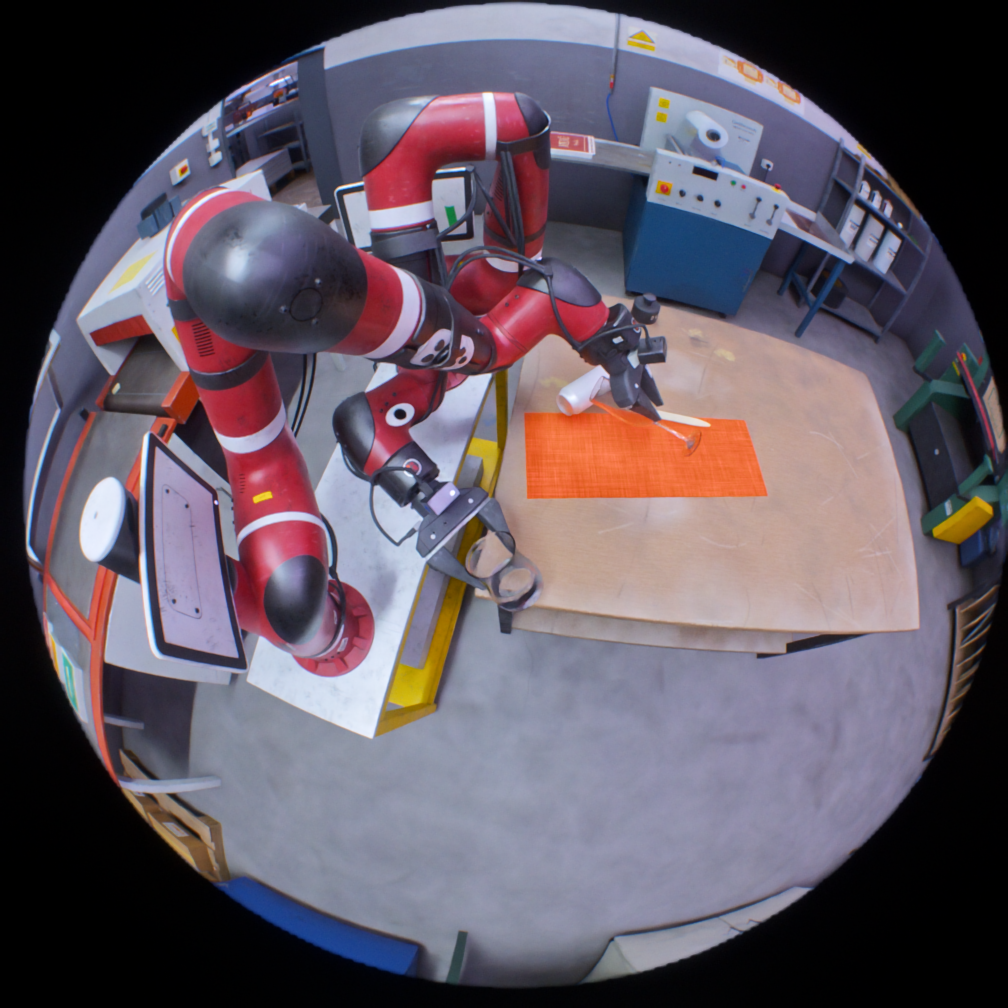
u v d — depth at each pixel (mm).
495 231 563
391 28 1069
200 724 1251
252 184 933
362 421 537
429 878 1065
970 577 1553
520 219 450
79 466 852
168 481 348
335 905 928
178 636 275
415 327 336
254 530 462
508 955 850
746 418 925
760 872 986
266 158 3080
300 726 1315
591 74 1582
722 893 962
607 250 2642
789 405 955
